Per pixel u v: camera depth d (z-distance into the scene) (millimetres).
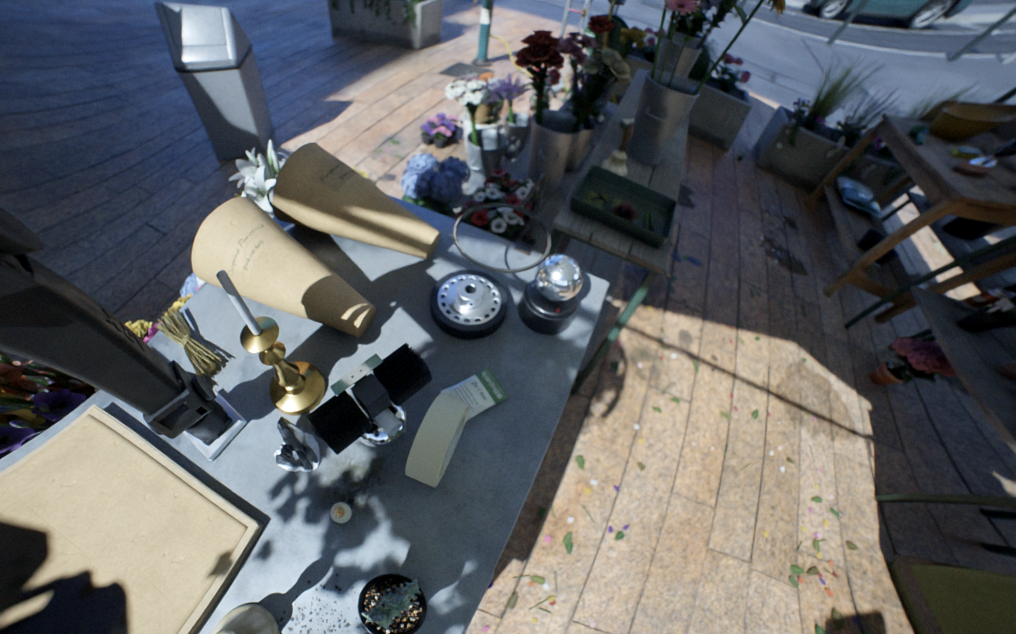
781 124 2670
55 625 109
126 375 304
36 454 427
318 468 496
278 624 377
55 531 386
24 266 244
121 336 287
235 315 610
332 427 421
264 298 566
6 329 226
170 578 372
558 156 1233
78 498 404
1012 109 2003
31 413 528
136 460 437
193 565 383
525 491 515
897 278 1986
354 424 436
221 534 408
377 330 629
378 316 644
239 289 565
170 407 360
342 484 489
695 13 884
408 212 684
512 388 600
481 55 3288
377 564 438
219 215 533
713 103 2783
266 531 436
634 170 1137
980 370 1347
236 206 555
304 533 444
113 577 367
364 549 446
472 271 685
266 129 2274
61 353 254
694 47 1363
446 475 515
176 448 472
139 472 430
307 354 590
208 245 525
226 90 1848
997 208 1510
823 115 2595
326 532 450
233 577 397
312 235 730
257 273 543
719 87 2796
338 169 656
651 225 974
